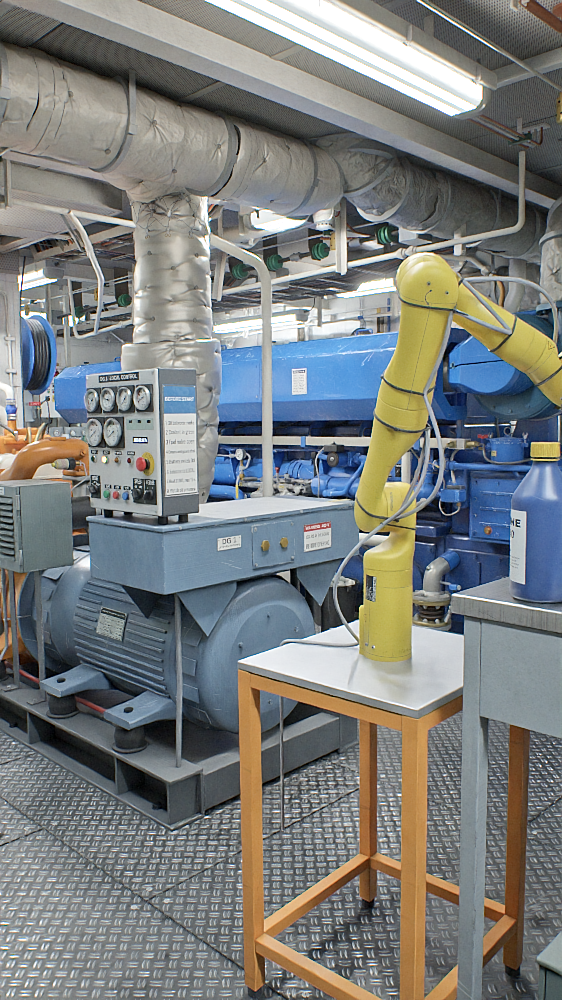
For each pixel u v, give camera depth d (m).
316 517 2.544
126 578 2.250
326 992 1.409
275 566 2.424
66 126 2.406
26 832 2.194
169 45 2.133
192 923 1.786
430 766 2.587
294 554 2.476
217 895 1.893
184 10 2.146
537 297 5.207
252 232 4.008
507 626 1.129
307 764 2.618
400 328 1.258
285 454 4.967
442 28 2.265
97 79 2.466
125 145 2.558
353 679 1.372
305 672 1.414
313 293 5.881
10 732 2.882
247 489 5.262
